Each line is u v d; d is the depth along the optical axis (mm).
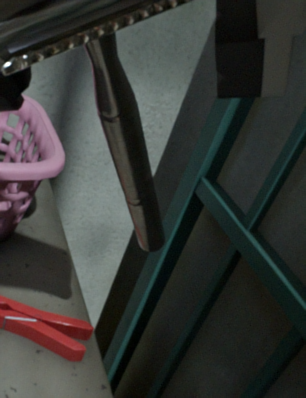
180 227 446
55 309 264
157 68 415
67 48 77
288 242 360
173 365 443
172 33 399
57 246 315
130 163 120
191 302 486
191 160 422
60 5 75
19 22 74
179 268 515
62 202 473
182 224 444
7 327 238
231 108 375
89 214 497
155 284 489
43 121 309
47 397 215
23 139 332
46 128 301
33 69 376
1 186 255
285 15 73
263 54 81
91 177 466
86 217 498
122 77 99
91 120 425
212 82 446
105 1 77
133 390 603
